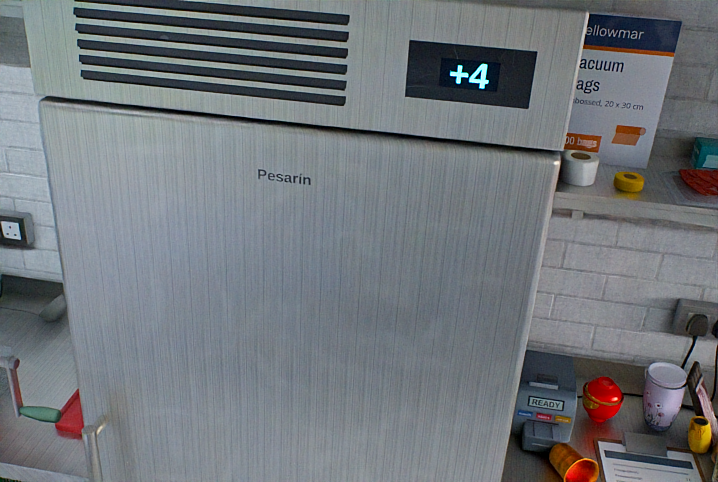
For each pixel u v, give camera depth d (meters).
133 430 1.252
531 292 1.007
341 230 1.015
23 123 1.936
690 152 1.659
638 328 1.881
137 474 1.297
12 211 2.054
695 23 1.548
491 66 0.885
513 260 0.989
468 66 0.890
